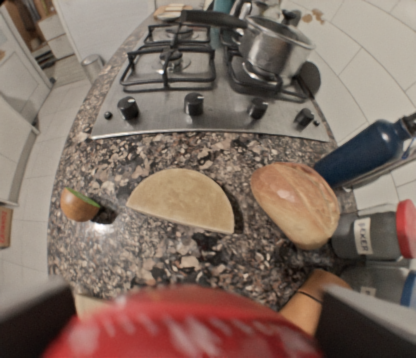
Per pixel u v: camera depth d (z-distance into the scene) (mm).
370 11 105
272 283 191
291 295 189
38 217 776
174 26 337
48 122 1037
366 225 159
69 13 464
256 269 195
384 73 150
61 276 131
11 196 651
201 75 289
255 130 261
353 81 226
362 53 176
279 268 200
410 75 103
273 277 195
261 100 253
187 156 228
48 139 989
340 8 161
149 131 223
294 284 196
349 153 181
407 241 97
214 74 272
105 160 200
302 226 154
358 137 164
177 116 241
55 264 134
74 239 155
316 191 156
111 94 234
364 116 225
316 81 336
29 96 814
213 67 282
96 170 193
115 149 209
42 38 873
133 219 185
